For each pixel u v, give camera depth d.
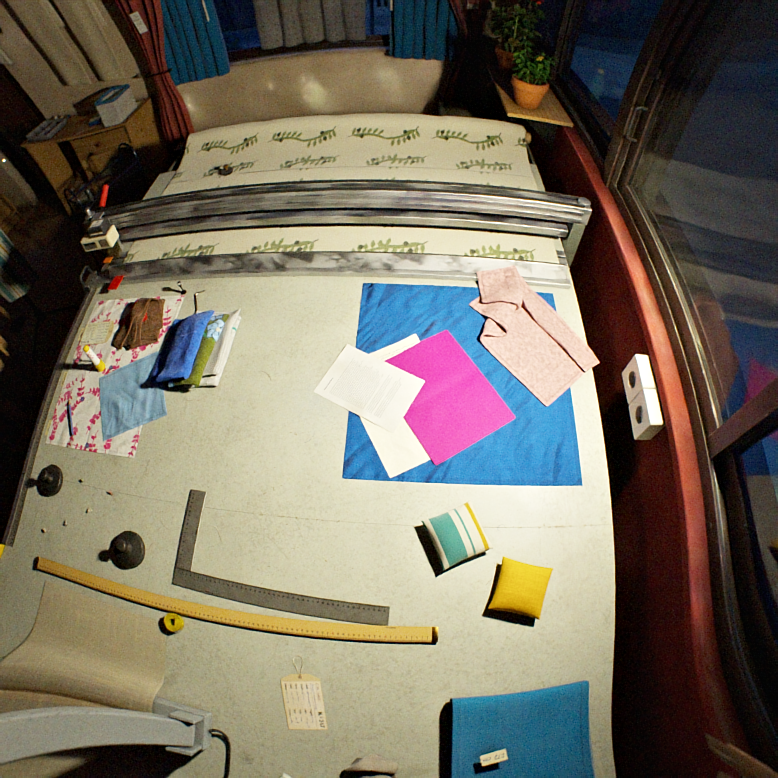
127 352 1.118
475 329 1.123
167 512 0.908
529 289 1.178
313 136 1.553
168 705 0.656
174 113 2.371
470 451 0.969
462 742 0.647
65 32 2.014
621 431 1.033
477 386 1.044
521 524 0.890
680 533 0.690
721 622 0.557
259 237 1.309
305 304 1.173
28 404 1.986
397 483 0.940
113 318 1.181
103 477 0.944
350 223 1.266
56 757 0.636
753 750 0.488
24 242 2.858
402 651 0.773
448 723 0.678
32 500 0.902
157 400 1.043
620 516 0.989
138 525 0.890
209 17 1.852
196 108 2.565
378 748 0.667
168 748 0.580
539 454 0.961
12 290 1.836
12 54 2.129
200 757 0.640
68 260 2.643
